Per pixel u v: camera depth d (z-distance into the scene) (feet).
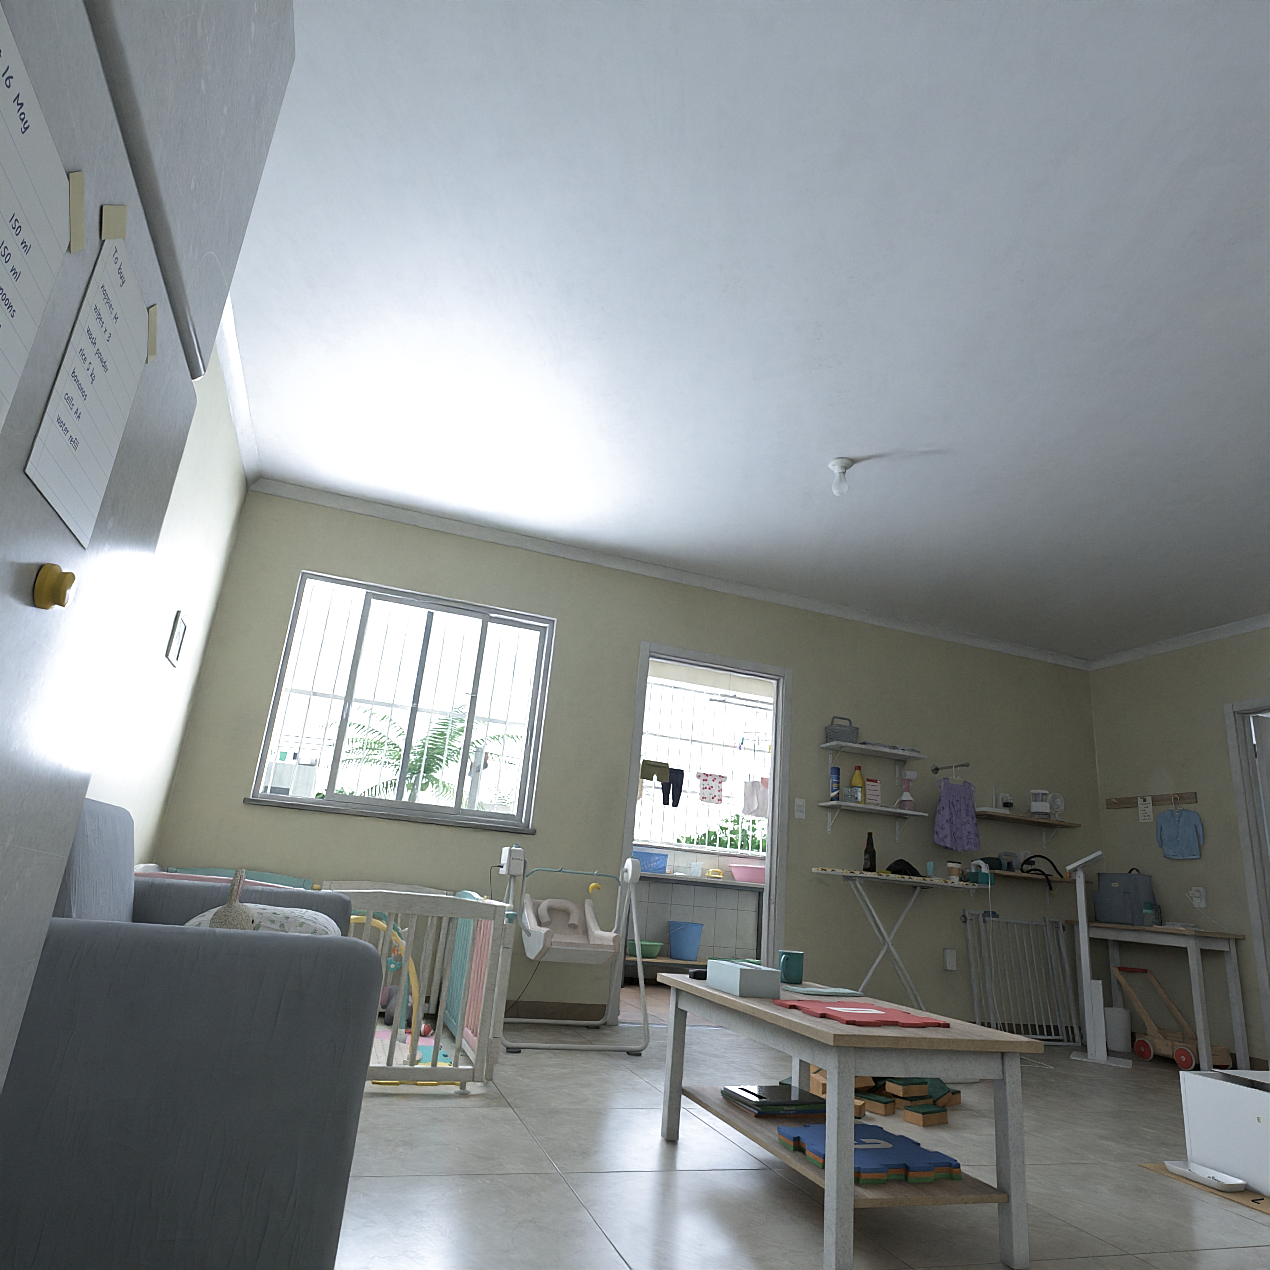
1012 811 18.244
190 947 3.307
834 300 8.880
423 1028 11.573
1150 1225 6.829
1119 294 8.429
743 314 9.222
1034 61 6.232
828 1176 5.497
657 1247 5.536
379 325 9.988
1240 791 16.176
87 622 1.635
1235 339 8.907
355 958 3.502
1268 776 16.226
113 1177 3.006
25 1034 3.024
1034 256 8.050
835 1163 5.453
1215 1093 8.461
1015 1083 6.045
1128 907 17.023
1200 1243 6.528
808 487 12.918
